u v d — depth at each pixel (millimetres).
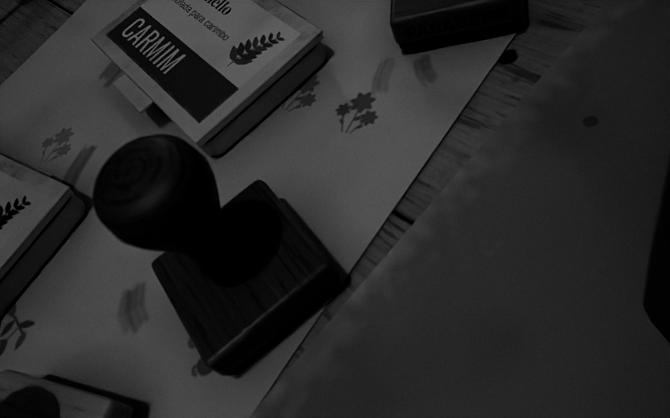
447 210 171
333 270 158
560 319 146
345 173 190
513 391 141
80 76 264
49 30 292
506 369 144
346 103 205
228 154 212
